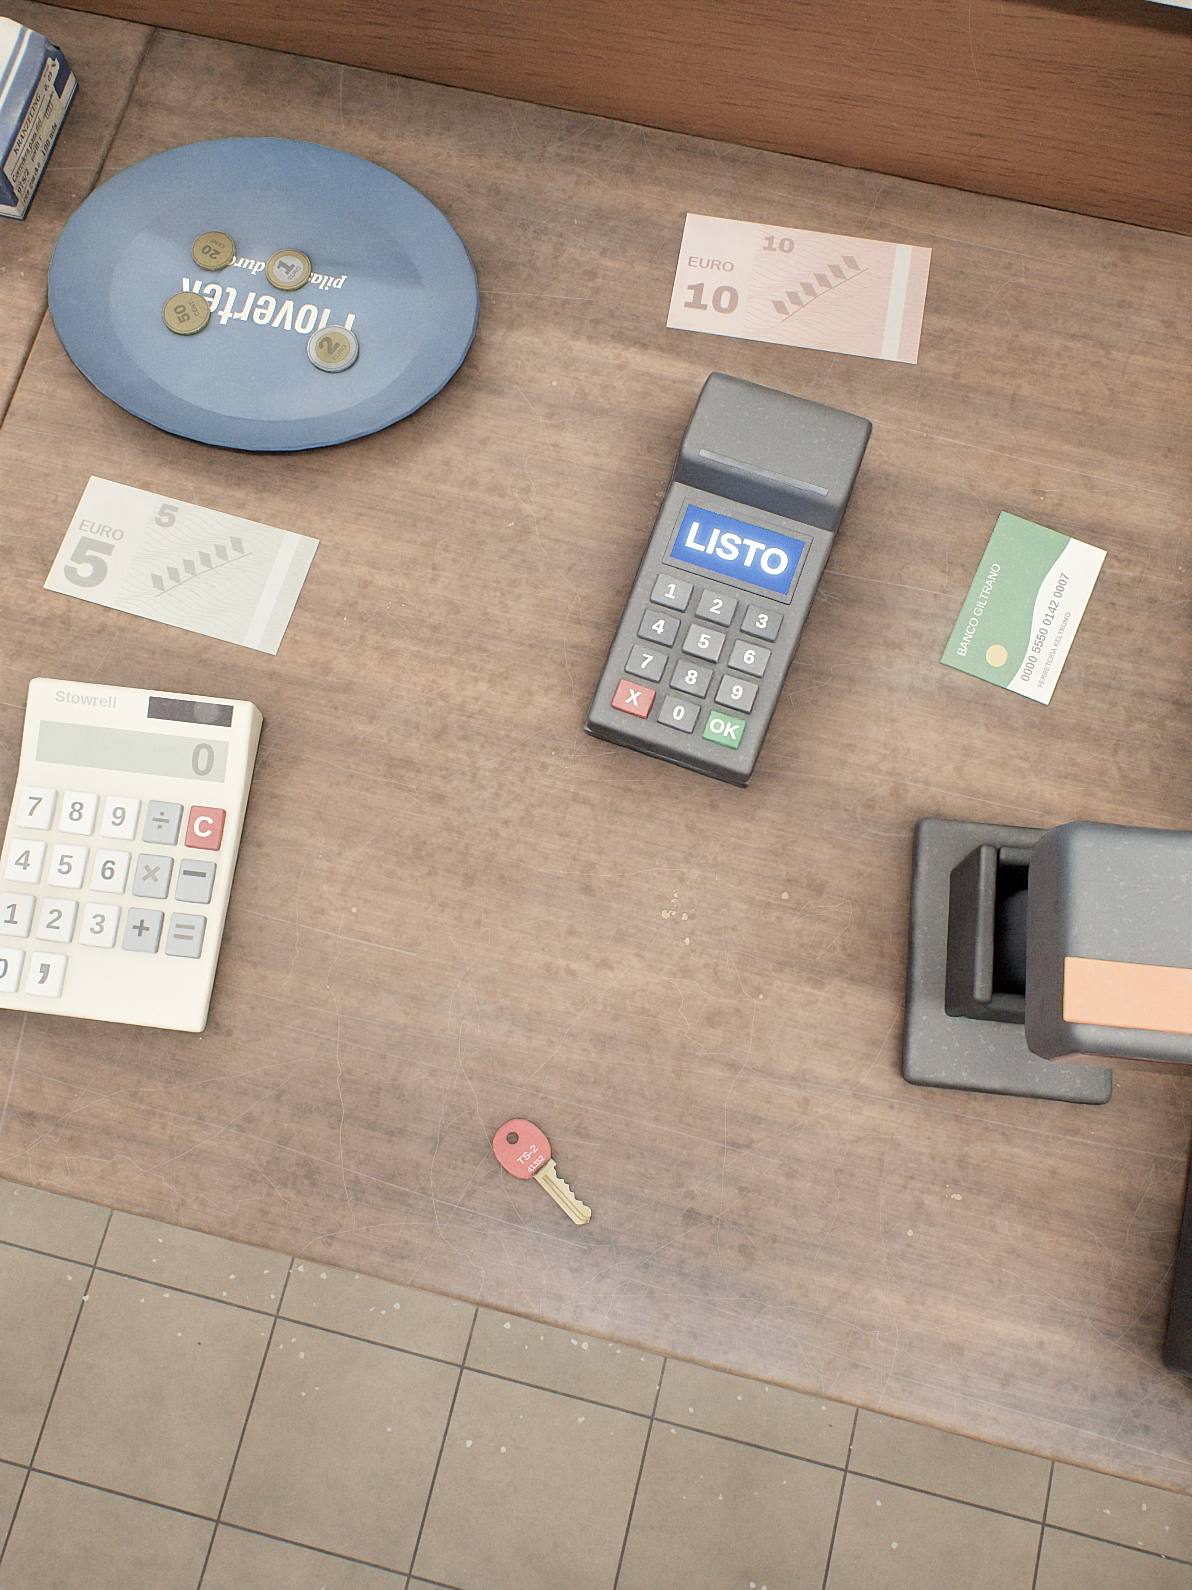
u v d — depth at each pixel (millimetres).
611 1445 1441
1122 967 439
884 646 678
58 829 642
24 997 631
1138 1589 1402
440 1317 1474
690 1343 601
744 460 641
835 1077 627
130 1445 1447
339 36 743
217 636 682
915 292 724
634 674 643
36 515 700
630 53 704
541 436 708
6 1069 633
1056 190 722
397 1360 1464
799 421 646
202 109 758
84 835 645
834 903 647
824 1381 596
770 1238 611
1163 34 618
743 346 719
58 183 748
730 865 652
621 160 747
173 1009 628
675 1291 606
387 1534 1423
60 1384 1462
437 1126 624
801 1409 1447
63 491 703
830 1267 607
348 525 697
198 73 764
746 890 649
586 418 710
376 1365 1463
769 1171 618
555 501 699
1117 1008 436
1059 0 614
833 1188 616
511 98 758
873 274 727
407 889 651
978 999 566
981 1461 1433
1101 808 656
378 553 693
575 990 638
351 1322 1473
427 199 722
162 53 768
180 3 749
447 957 643
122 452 708
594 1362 1461
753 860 652
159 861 638
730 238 734
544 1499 1429
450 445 707
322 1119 626
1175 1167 616
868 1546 1415
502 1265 609
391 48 742
